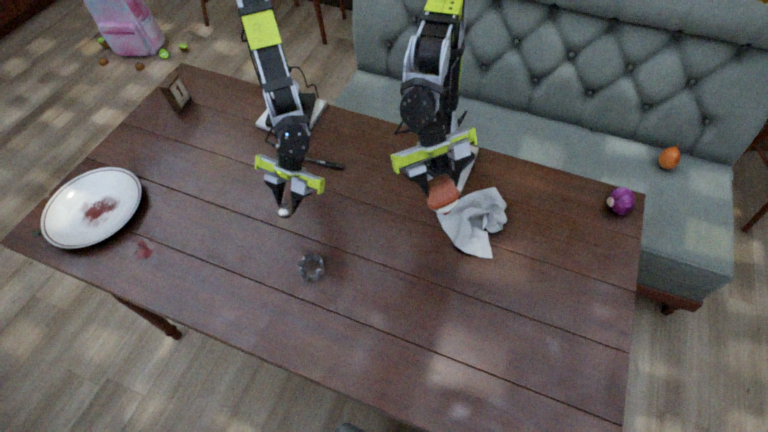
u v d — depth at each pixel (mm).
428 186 856
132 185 1199
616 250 1091
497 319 998
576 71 1682
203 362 1727
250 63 2728
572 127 1798
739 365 1696
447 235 1121
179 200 1192
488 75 1816
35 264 1975
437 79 716
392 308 1015
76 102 2554
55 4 3112
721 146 1645
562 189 1196
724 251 1487
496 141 1749
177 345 1766
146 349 1758
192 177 1235
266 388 1671
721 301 1839
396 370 939
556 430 872
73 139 2393
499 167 1241
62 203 1173
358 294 1036
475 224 1137
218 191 1207
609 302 1017
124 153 1287
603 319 995
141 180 1231
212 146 1298
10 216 2120
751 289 1867
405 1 1762
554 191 1193
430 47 715
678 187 1608
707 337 1757
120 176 1217
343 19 2970
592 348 959
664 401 1629
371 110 1857
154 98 1415
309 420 1608
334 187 1209
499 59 1758
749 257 1950
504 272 1062
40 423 1614
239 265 1081
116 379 1696
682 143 1697
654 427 1581
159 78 2662
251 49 886
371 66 1992
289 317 1007
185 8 3065
